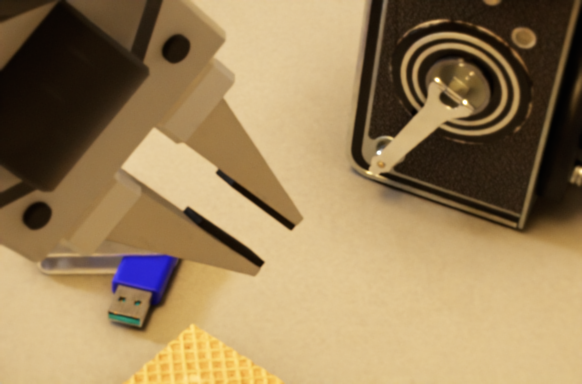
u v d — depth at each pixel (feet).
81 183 1.058
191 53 1.057
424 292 1.862
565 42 1.738
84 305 1.809
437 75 1.826
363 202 1.965
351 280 1.867
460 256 1.909
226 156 1.191
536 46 1.755
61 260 1.851
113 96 0.974
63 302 1.809
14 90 0.952
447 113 1.826
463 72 1.808
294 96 2.102
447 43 1.799
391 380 1.762
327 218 1.940
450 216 1.958
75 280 1.835
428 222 1.948
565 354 1.808
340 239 1.915
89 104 0.964
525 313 1.850
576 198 1.999
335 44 2.188
